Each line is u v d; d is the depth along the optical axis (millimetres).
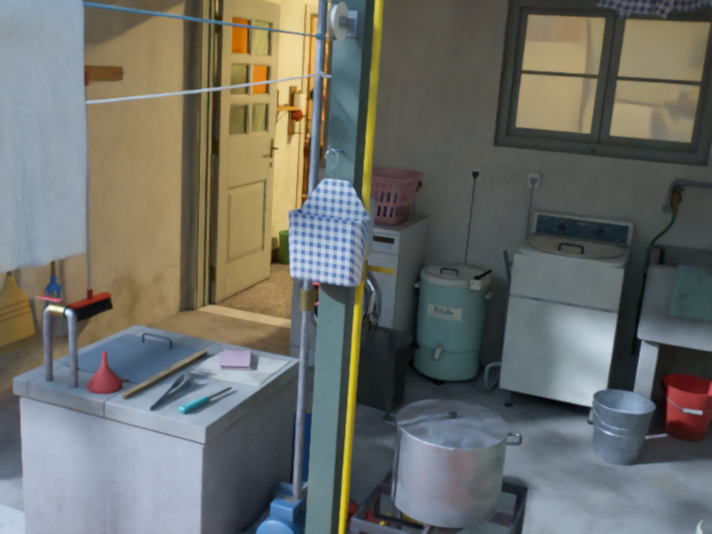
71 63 1070
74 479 2583
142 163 4715
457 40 4386
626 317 4344
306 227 2006
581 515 3164
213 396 2514
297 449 2345
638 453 3605
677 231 4160
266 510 2806
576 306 3870
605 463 3609
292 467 3095
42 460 2620
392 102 4593
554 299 3906
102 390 2502
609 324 3831
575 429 3938
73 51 1071
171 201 5049
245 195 5711
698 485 3466
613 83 4207
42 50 1029
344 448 2278
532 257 3905
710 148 4058
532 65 4357
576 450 3716
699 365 4252
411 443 2194
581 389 3945
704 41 4024
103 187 4421
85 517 2599
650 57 4131
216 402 2502
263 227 6072
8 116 1006
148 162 4767
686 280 3625
